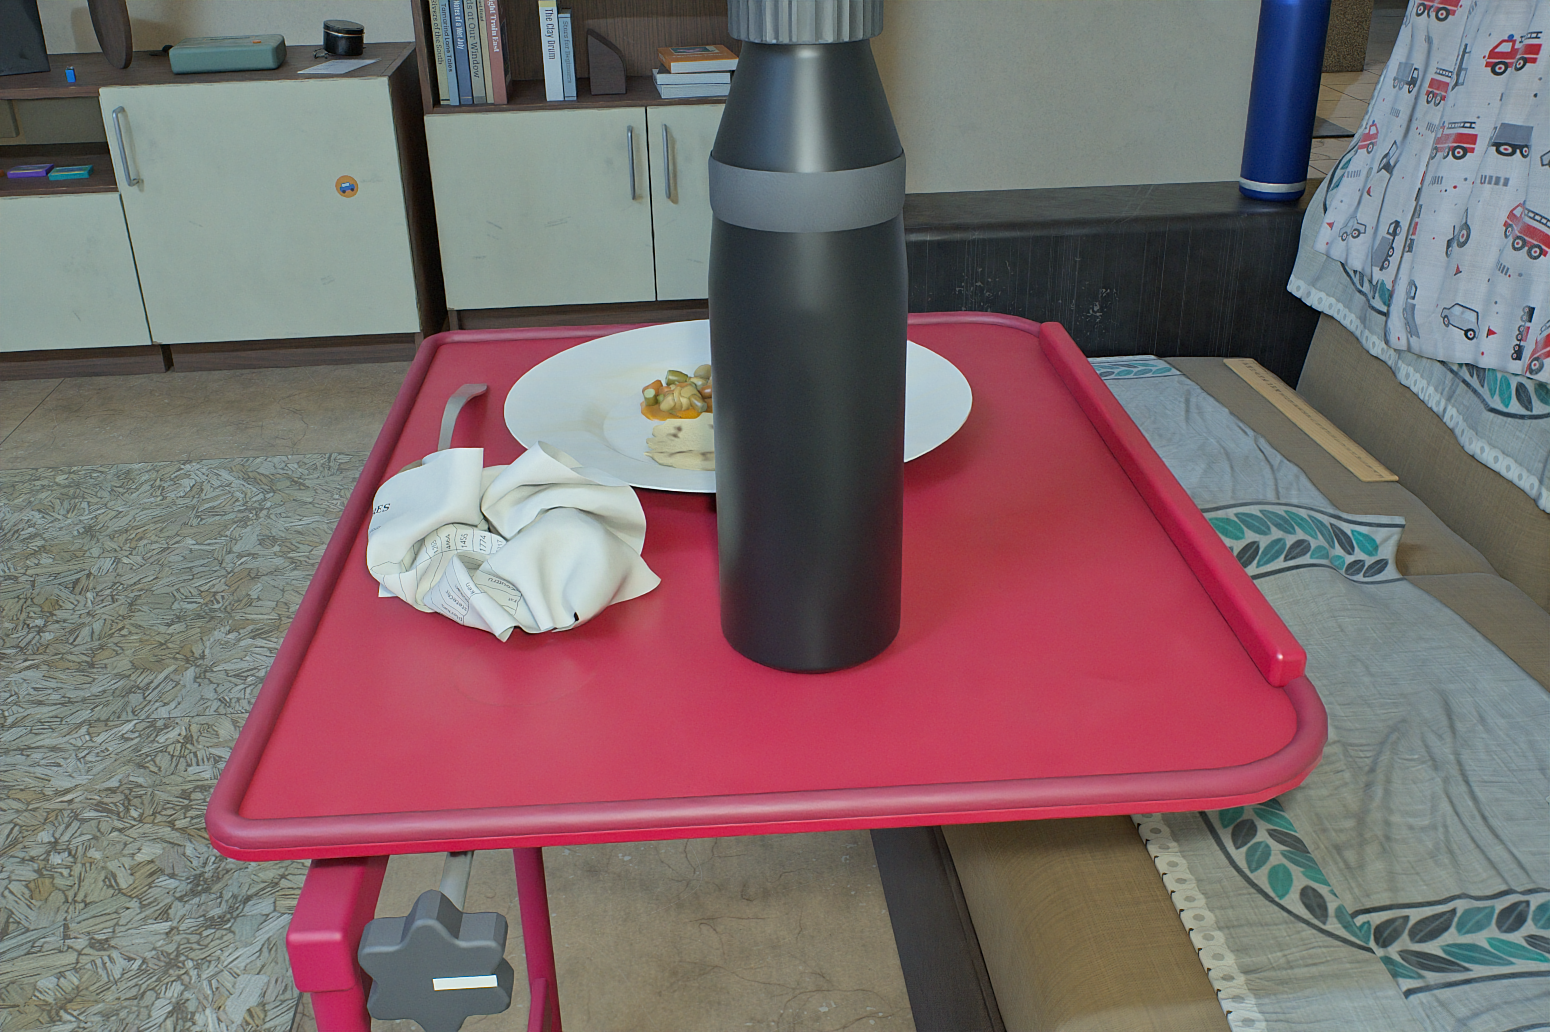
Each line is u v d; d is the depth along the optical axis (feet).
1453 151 4.154
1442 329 4.152
